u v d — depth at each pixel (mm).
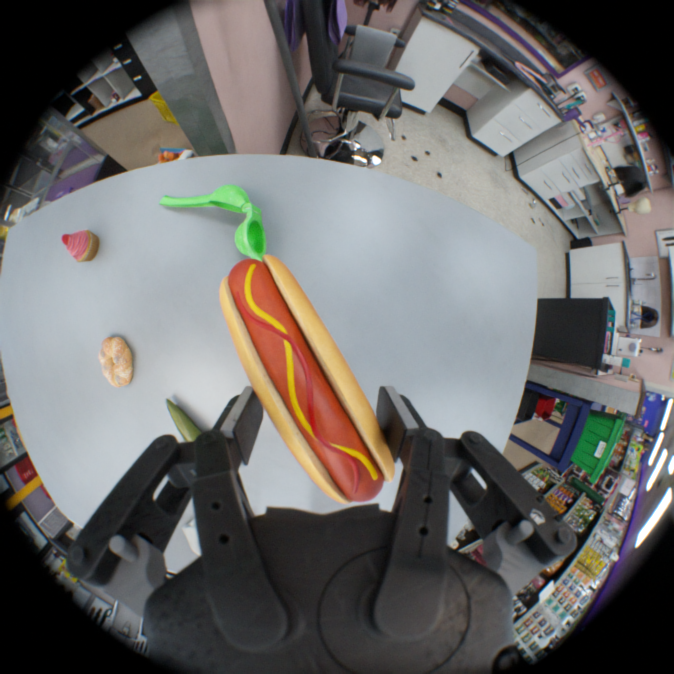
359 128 943
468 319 358
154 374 256
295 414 86
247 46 143
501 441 442
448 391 368
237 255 266
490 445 59
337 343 312
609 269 976
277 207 268
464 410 386
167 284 246
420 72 593
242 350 86
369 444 88
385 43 315
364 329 318
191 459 52
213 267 261
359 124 943
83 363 211
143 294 237
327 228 287
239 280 88
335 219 287
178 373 266
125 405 245
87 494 210
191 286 257
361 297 311
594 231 1247
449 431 385
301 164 263
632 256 778
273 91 411
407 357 339
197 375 274
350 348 317
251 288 88
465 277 346
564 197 1115
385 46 333
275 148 727
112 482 239
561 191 1035
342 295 305
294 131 894
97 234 189
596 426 532
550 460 738
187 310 260
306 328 88
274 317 88
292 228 277
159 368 258
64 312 183
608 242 1084
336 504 355
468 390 380
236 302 90
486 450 57
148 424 260
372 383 332
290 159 258
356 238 298
